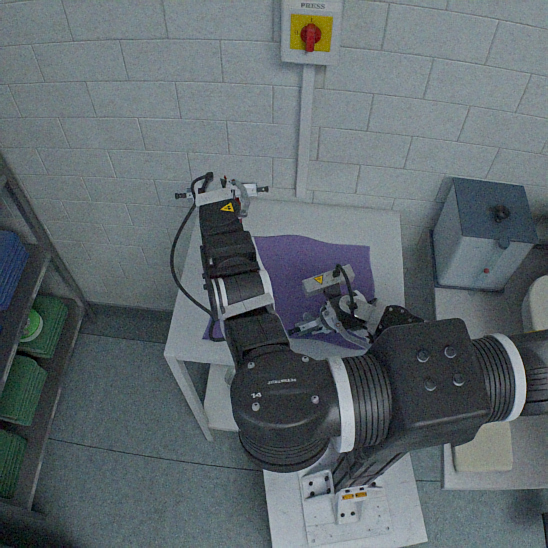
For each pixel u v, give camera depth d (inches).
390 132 39.19
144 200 49.40
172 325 39.69
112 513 56.99
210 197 29.51
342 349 38.80
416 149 40.40
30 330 60.23
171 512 57.55
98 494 58.27
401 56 33.01
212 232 27.93
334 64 31.22
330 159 42.50
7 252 50.14
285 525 40.94
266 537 56.19
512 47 30.91
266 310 25.59
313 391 18.21
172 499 58.51
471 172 41.85
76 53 34.58
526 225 37.58
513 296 43.38
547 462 34.59
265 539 56.04
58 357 62.92
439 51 32.21
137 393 66.55
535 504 57.81
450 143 39.36
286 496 42.46
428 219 47.91
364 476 31.86
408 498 42.32
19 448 53.99
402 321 29.12
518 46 30.75
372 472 31.01
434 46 31.93
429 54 32.54
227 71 35.58
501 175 41.64
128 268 61.00
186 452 62.14
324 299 41.31
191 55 34.53
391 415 18.13
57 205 51.19
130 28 32.66
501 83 33.64
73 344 64.69
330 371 19.40
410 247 52.07
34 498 57.23
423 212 47.10
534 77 32.66
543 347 18.99
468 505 58.23
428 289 58.80
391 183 44.23
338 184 45.07
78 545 54.27
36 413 58.29
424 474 60.79
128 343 70.86
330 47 30.13
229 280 25.97
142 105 38.89
